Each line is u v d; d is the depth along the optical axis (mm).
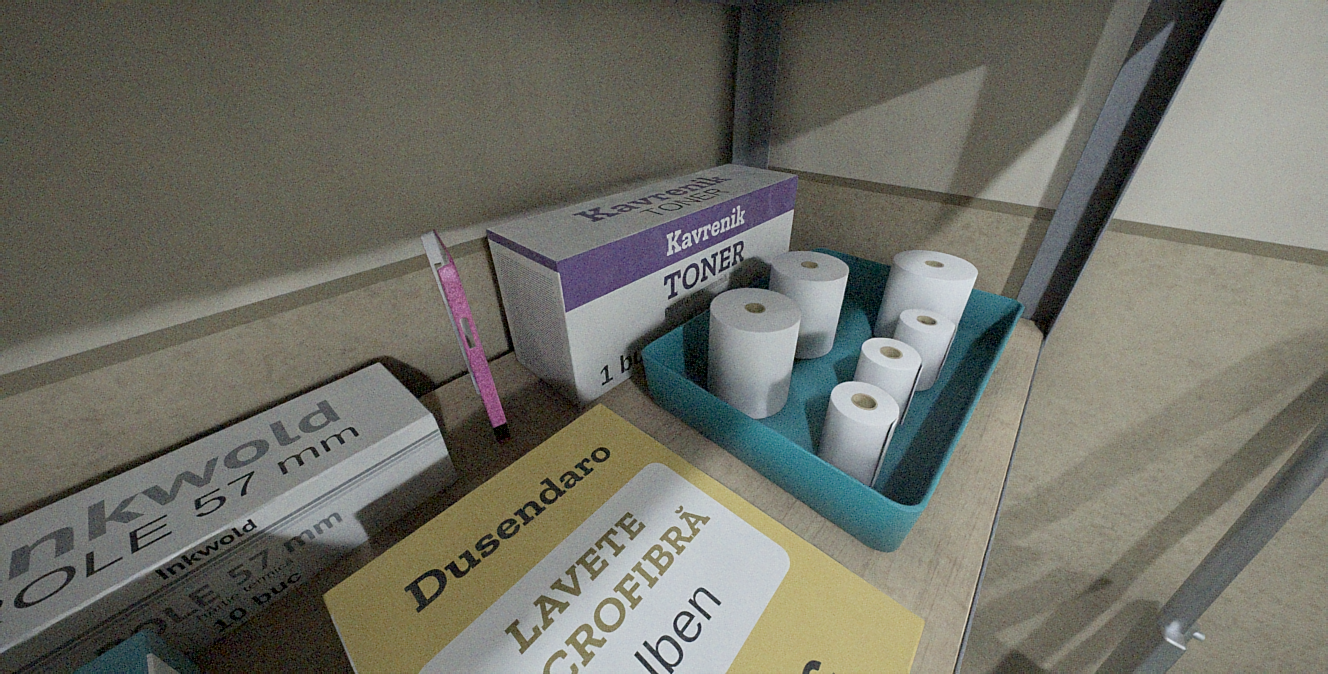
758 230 467
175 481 222
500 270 355
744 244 455
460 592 175
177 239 252
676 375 310
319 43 269
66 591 176
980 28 428
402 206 334
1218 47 341
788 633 161
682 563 184
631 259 337
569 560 185
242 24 243
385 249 335
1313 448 360
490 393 290
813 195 610
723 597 172
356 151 301
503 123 370
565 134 418
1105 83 387
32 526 201
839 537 256
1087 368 477
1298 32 316
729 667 152
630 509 206
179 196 247
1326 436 354
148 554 189
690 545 191
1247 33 330
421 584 178
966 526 261
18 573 183
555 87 395
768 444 269
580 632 162
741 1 503
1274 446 404
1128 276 426
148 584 185
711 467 301
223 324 279
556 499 211
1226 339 398
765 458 278
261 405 309
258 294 287
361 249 323
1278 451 404
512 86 366
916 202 526
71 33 205
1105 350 460
